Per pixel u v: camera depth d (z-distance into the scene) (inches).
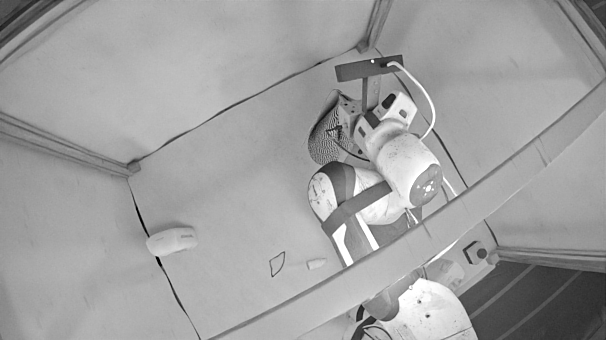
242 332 9.83
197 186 41.73
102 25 19.05
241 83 39.89
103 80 24.57
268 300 38.56
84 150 30.81
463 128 36.62
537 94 22.65
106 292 25.15
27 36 14.37
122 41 21.73
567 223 25.06
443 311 12.63
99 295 23.90
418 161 15.67
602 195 19.60
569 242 25.60
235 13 26.60
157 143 41.53
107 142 33.81
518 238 34.74
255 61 36.35
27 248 18.04
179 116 38.20
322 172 17.47
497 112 29.07
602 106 11.82
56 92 21.72
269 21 30.40
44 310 16.77
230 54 32.63
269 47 35.15
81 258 24.19
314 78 45.19
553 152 11.24
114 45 21.55
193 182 41.85
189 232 37.80
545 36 18.82
